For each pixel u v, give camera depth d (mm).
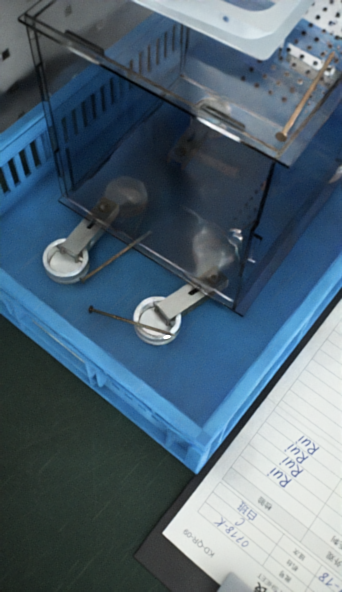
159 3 393
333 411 504
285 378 516
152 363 508
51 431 492
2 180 607
